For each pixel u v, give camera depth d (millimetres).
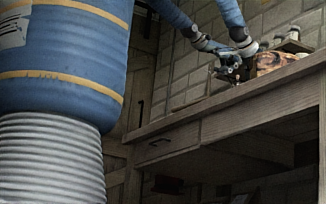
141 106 3962
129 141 2707
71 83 1576
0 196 1432
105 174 3714
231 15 2276
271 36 3174
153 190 3371
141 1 4312
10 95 1554
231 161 2473
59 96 1562
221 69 2775
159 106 3998
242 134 2432
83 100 1604
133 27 4147
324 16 2866
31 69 1549
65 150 1558
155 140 2474
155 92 4099
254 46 2344
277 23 3161
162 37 4255
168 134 2489
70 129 1599
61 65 1568
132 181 2667
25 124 1557
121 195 3752
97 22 1664
